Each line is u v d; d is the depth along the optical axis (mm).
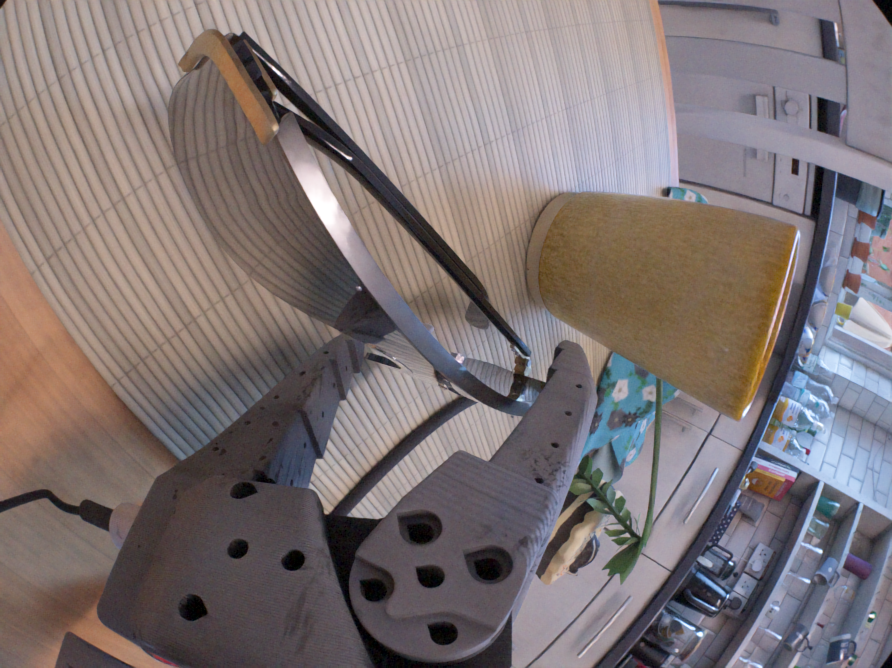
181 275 98
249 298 114
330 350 110
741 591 1140
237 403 122
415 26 111
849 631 690
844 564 894
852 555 888
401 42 111
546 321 215
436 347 75
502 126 150
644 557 1028
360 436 161
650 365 150
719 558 1289
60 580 90
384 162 126
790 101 624
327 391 103
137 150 78
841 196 903
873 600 662
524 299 196
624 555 264
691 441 1244
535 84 152
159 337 99
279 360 128
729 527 1396
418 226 103
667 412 1367
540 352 222
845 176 839
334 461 157
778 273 100
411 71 118
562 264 167
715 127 394
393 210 97
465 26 122
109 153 73
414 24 111
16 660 68
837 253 1192
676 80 866
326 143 80
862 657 596
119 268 86
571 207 169
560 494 68
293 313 125
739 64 318
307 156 53
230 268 107
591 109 181
